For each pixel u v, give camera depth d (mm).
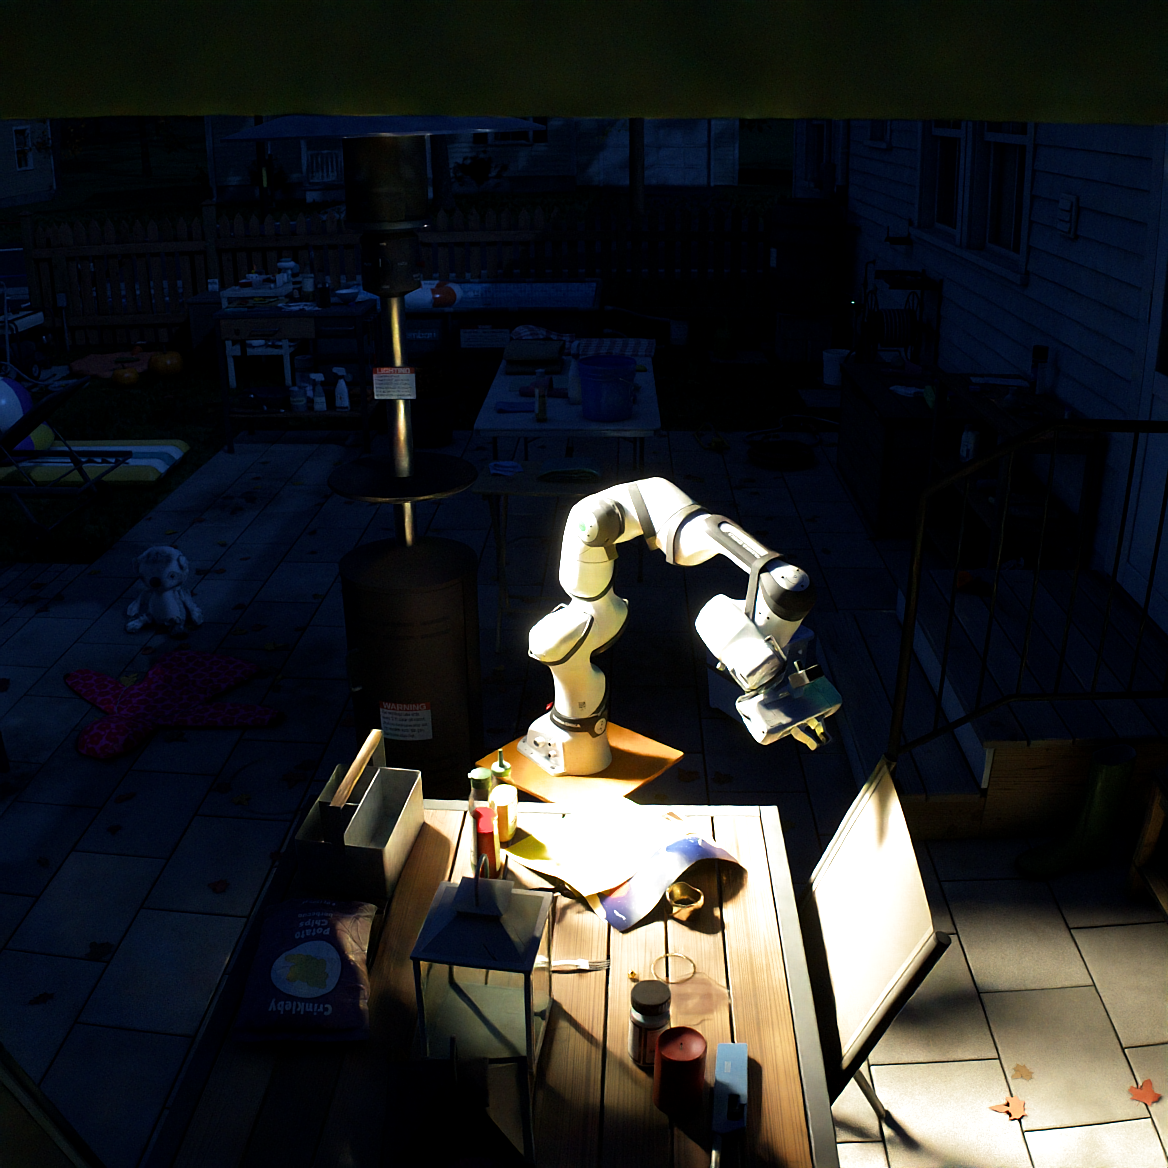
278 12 527
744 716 1817
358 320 6489
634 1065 1487
